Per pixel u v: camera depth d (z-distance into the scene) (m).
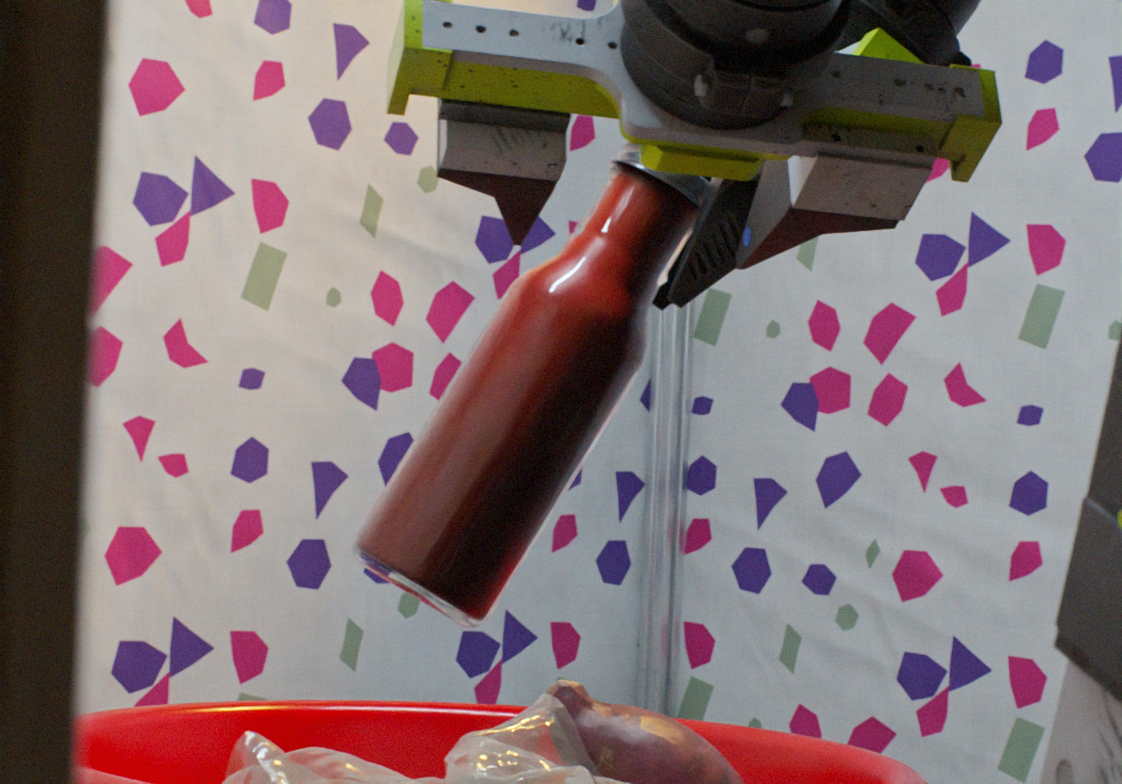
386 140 1.448
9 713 0.144
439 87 0.731
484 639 1.513
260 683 1.388
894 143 0.750
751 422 1.578
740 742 1.166
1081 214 1.409
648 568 1.609
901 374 1.496
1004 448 1.441
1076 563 0.445
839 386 1.530
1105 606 0.432
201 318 1.354
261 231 1.382
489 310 1.510
